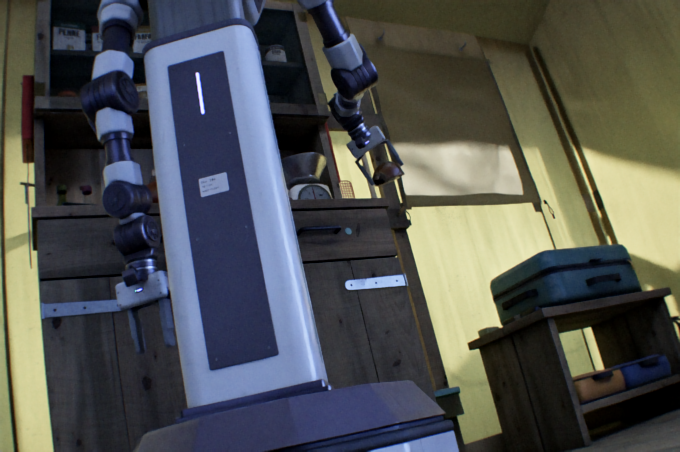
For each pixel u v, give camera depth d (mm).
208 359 886
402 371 1715
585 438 1862
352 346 1684
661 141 2774
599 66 3075
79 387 1349
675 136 2704
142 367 1430
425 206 2630
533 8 3337
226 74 1045
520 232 2838
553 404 1976
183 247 950
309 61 2304
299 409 794
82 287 1445
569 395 1913
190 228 957
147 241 1180
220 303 912
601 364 2721
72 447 1289
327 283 1733
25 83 1873
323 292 1716
